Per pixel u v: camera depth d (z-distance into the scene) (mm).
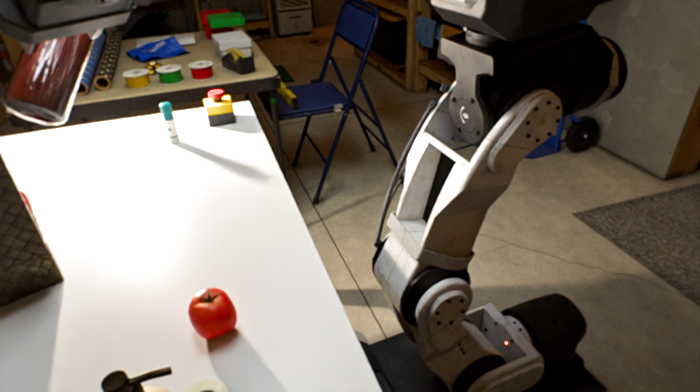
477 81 682
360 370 555
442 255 786
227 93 1597
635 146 2387
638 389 1333
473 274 1767
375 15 1885
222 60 1708
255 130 1165
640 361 1413
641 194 2192
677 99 2126
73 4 387
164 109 1065
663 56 2145
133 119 1257
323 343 591
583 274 1745
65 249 777
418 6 3142
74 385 551
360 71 1957
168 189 933
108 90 1545
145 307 656
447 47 720
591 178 2332
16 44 3247
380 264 877
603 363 1411
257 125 1192
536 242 1916
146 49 1922
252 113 1263
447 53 726
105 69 1597
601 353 1442
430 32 2953
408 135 2839
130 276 713
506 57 635
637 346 1460
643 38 2219
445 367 983
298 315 633
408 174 821
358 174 2452
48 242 766
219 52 1825
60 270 715
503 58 634
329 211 2165
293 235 787
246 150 1071
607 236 1927
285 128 2995
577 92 734
